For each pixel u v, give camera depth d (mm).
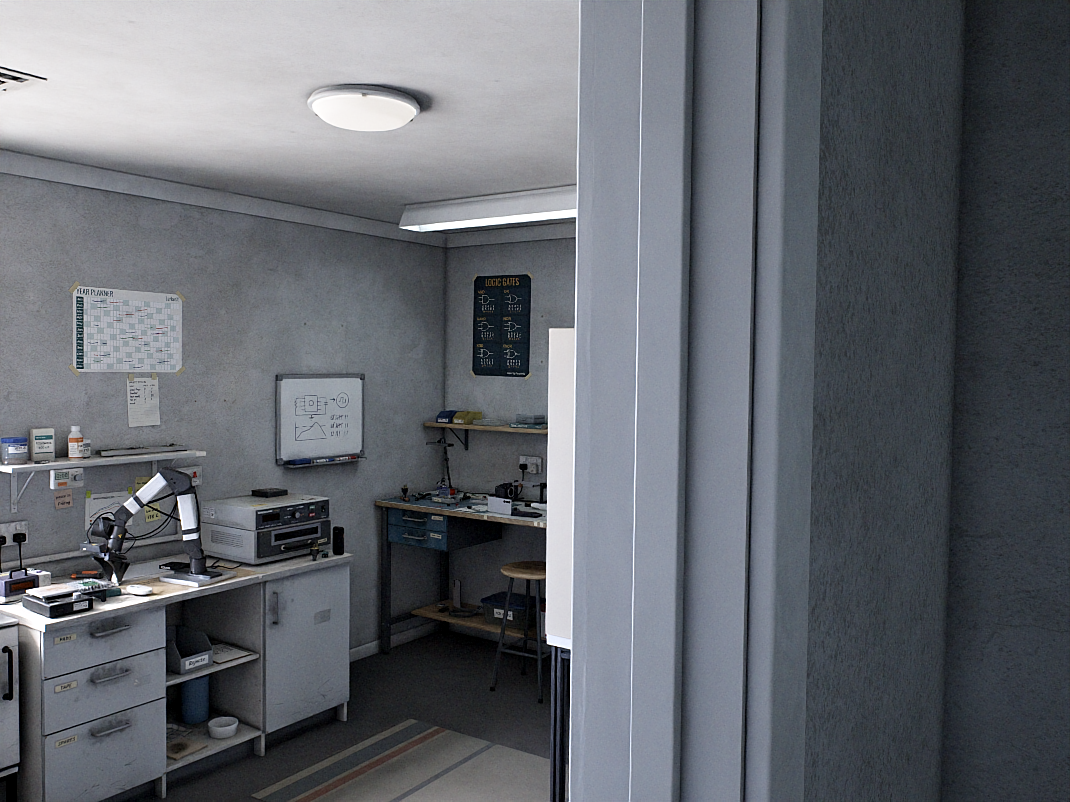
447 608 5347
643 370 579
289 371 4650
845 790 758
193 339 4187
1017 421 1045
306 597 3988
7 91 2654
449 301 5609
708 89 561
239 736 3772
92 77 2531
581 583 630
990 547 1065
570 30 2132
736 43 550
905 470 894
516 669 4967
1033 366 1034
